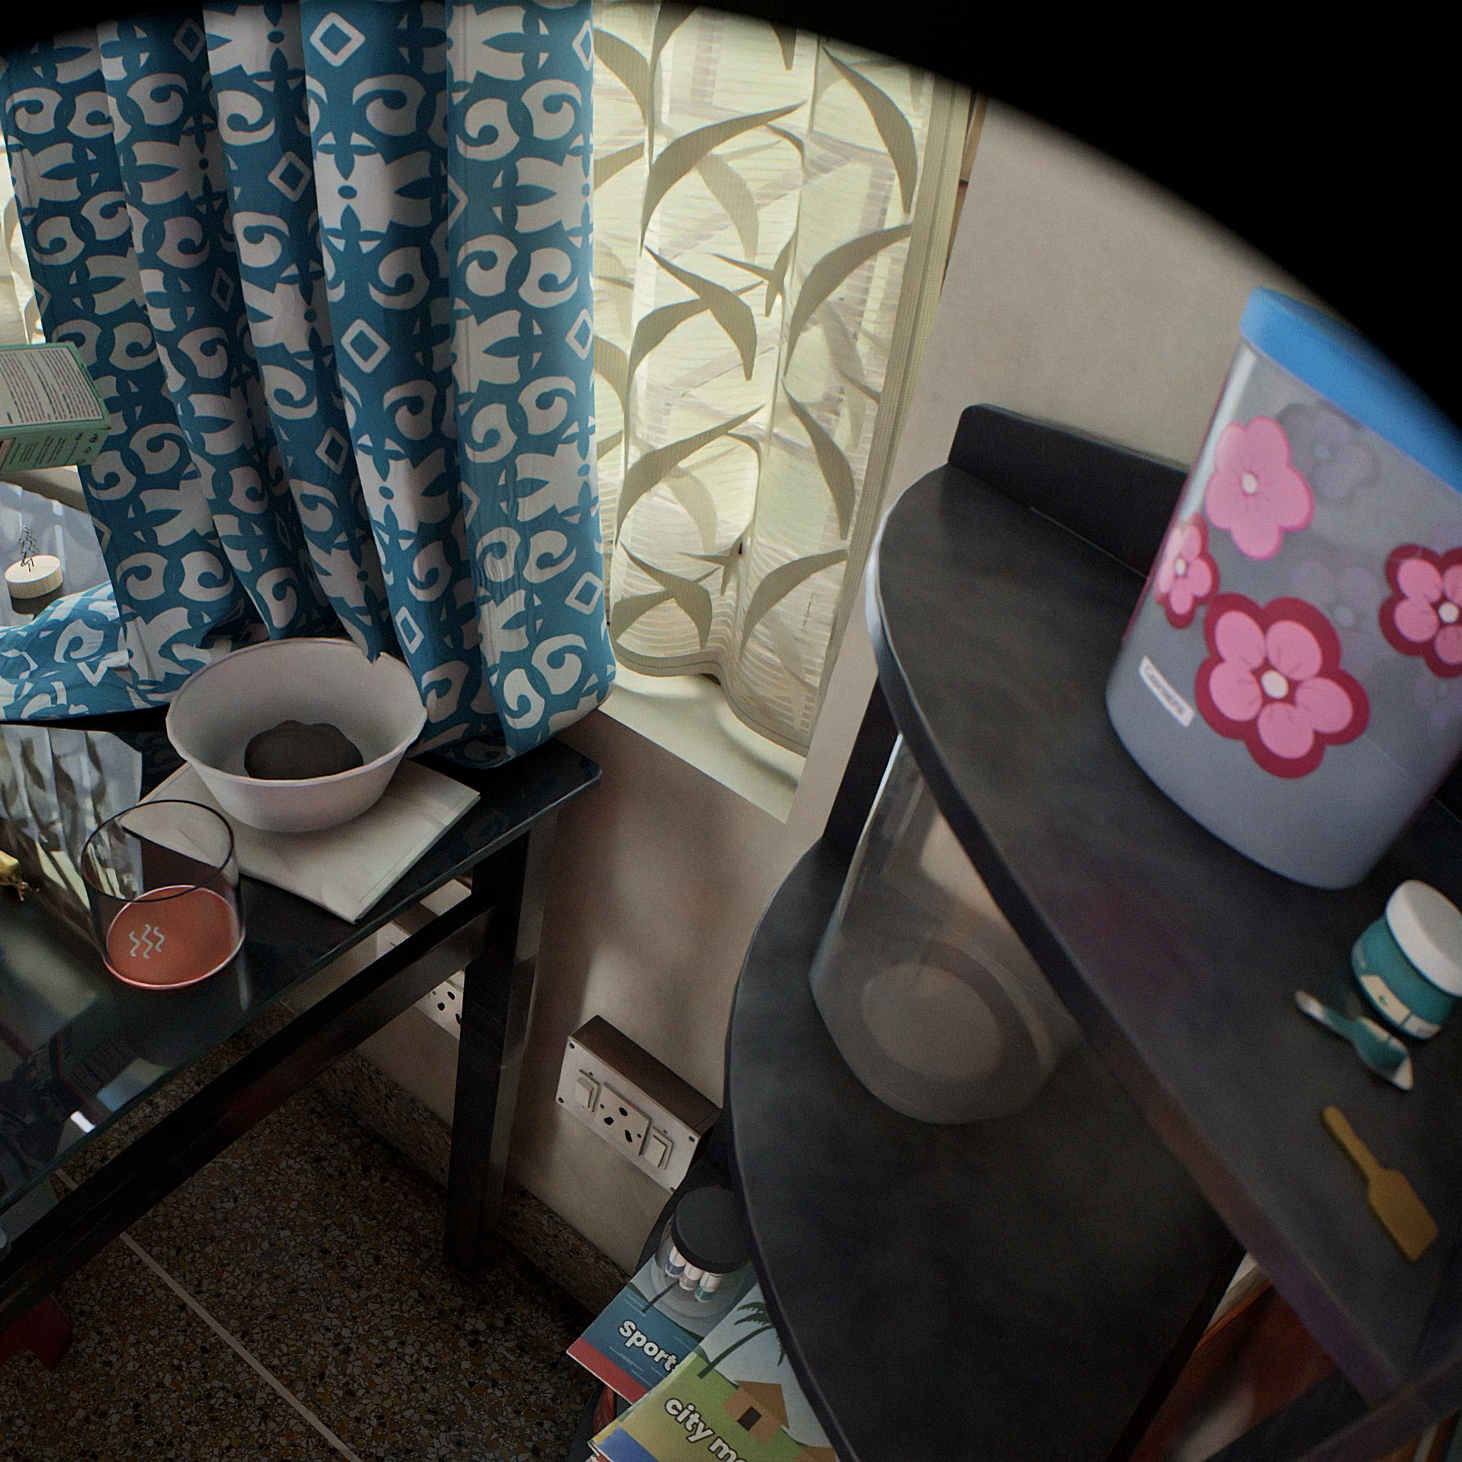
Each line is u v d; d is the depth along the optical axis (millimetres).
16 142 436
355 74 329
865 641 603
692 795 803
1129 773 343
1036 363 386
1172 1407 674
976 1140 615
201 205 480
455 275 441
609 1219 1314
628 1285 986
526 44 315
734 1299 985
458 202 399
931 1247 588
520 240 434
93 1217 800
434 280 469
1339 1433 284
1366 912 330
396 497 579
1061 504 419
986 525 417
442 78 350
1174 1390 699
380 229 420
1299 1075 293
